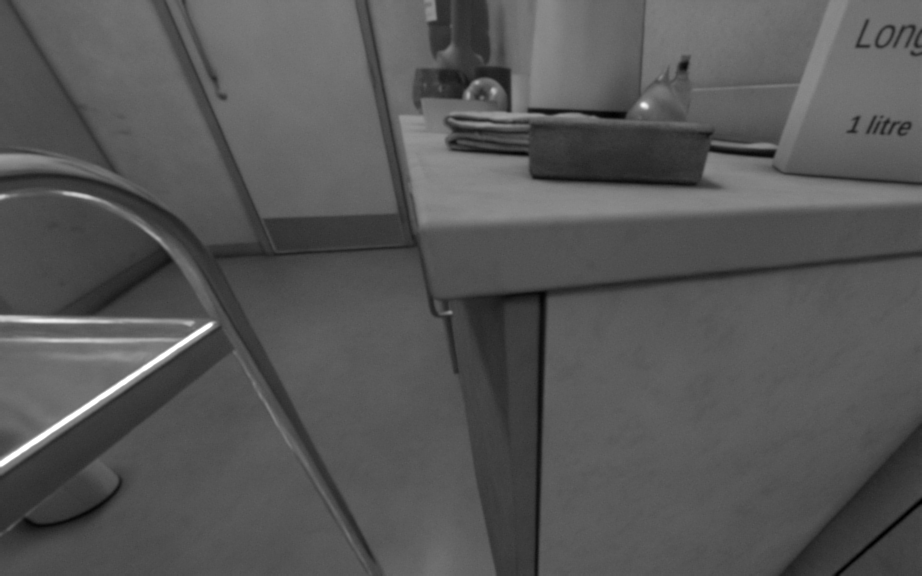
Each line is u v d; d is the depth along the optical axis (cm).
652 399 23.0
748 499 38.5
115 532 93.0
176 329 29.4
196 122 213.5
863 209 17.9
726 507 37.9
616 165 19.5
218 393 137.8
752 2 52.2
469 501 103.8
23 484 18.1
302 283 223.1
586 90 43.5
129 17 184.6
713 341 21.6
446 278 13.3
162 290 208.4
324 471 42.5
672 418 25.0
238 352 31.2
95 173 20.2
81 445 20.5
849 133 23.5
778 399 28.1
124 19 184.5
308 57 210.1
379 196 261.3
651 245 15.2
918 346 30.3
